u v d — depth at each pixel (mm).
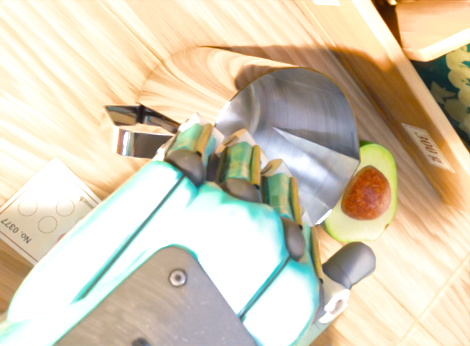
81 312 99
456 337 564
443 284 531
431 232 501
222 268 108
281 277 116
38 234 335
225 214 111
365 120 430
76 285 101
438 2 351
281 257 117
